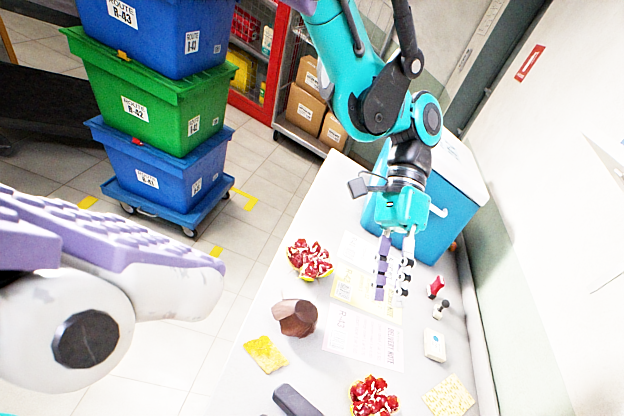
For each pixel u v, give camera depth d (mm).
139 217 1282
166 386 1055
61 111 1074
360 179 339
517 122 1049
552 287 681
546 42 1008
